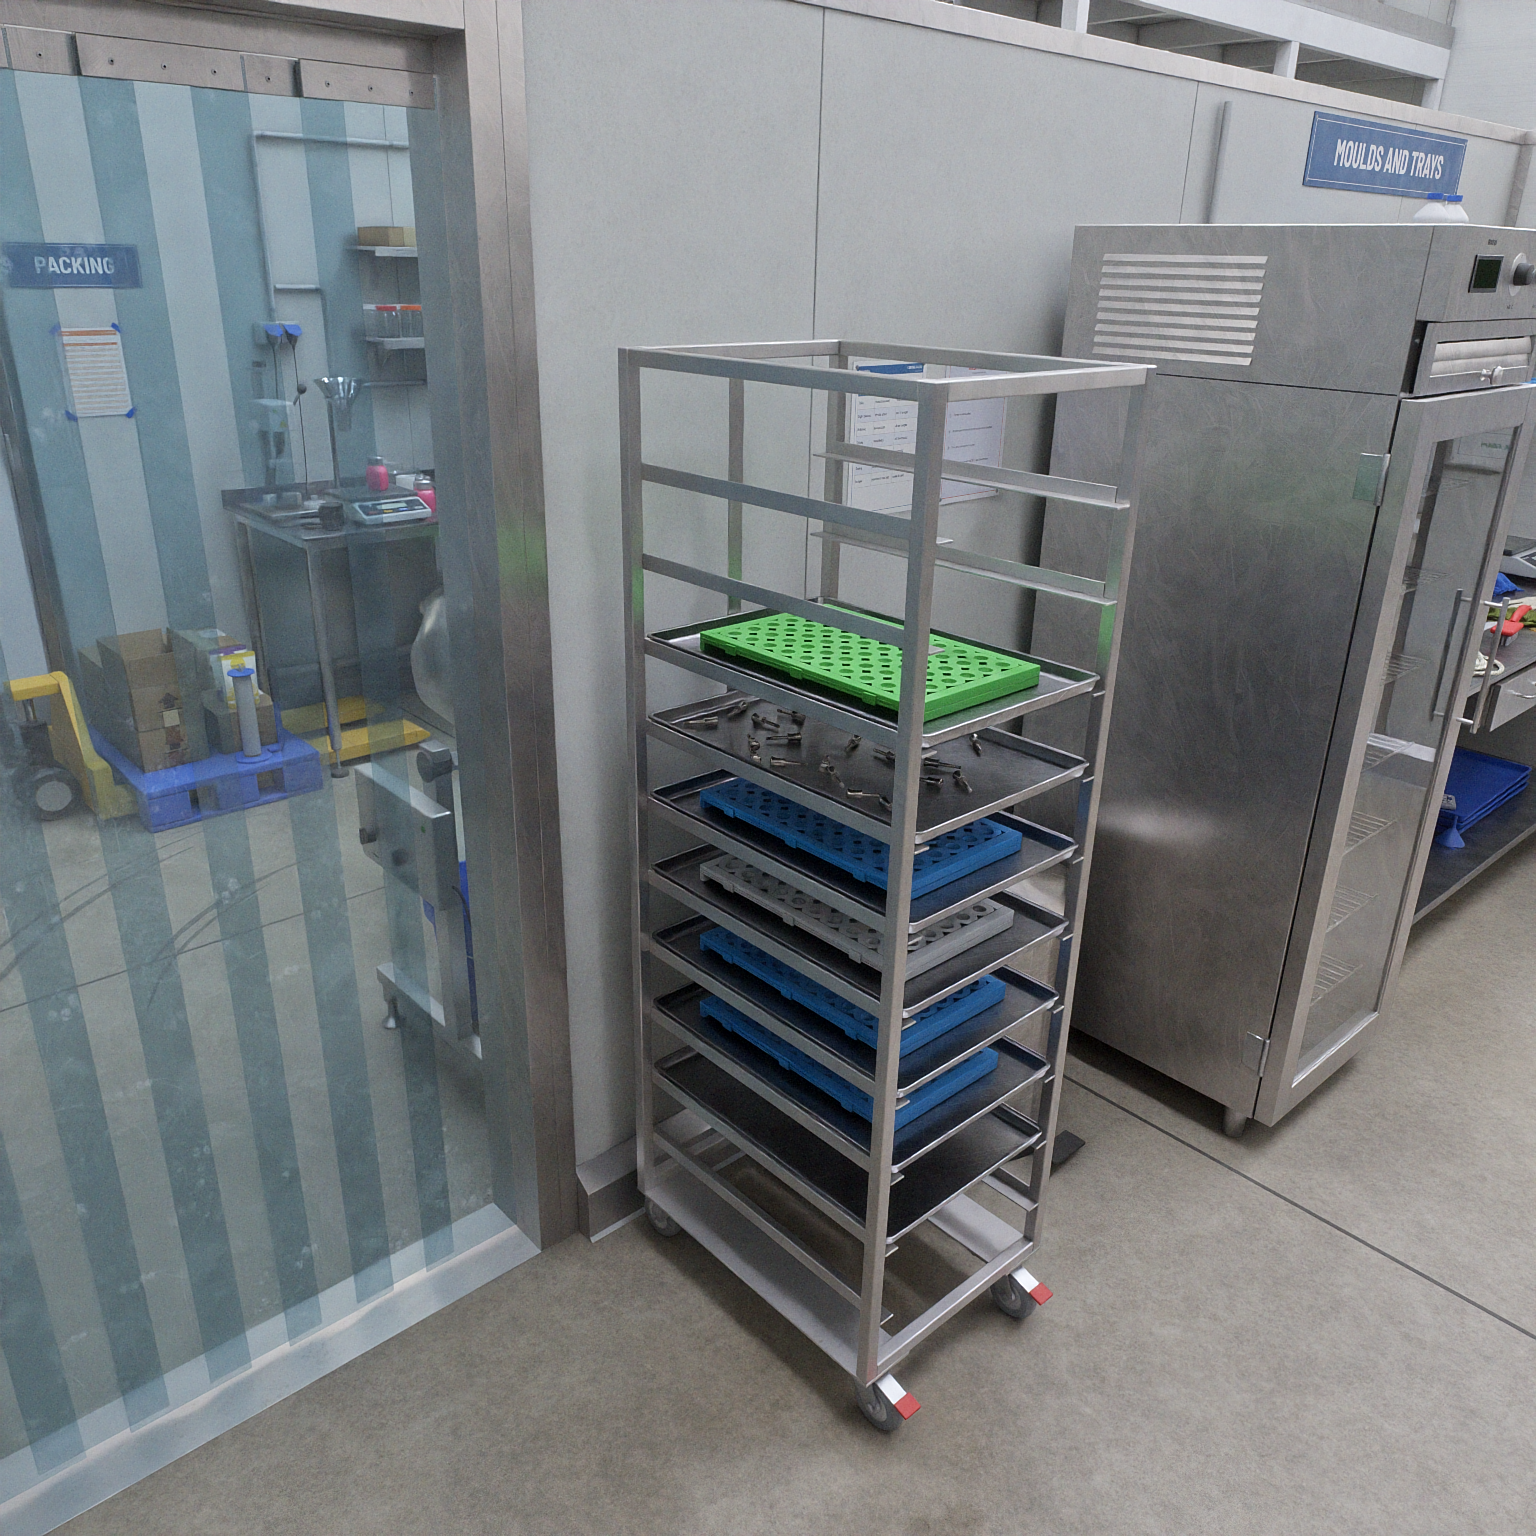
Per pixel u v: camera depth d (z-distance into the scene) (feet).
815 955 6.436
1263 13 25.303
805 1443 6.819
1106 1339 7.518
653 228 6.442
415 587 18.013
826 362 7.522
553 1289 7.794
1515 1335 7.608
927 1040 6.513
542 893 7.202
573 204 6.099
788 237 7.049
